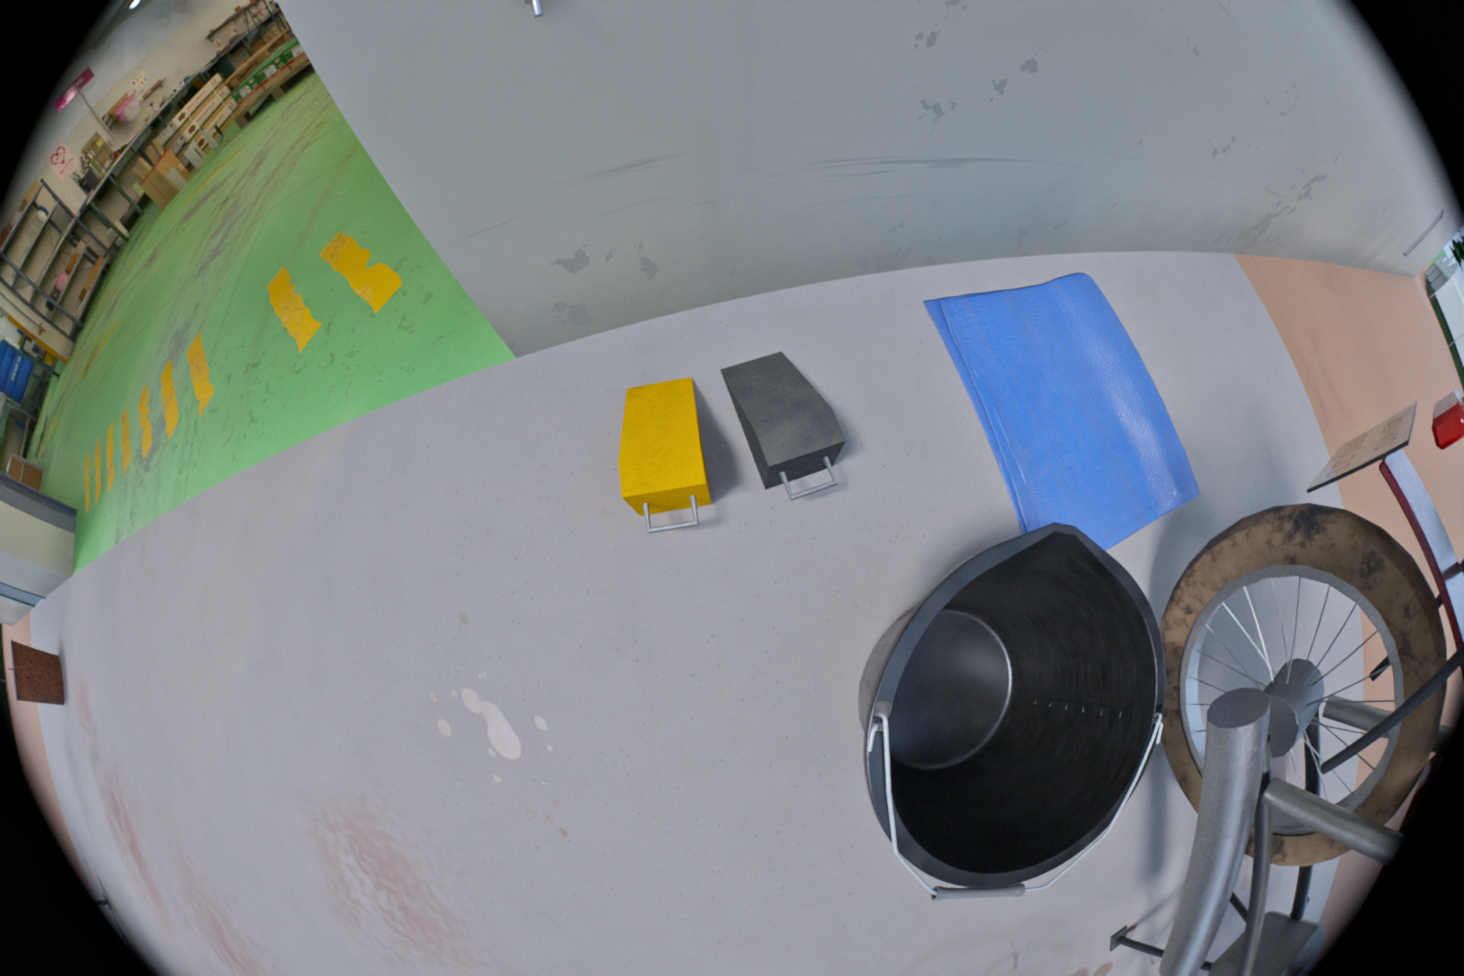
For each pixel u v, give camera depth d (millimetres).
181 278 1041
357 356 772
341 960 345
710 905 469
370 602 615
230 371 802
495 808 516
